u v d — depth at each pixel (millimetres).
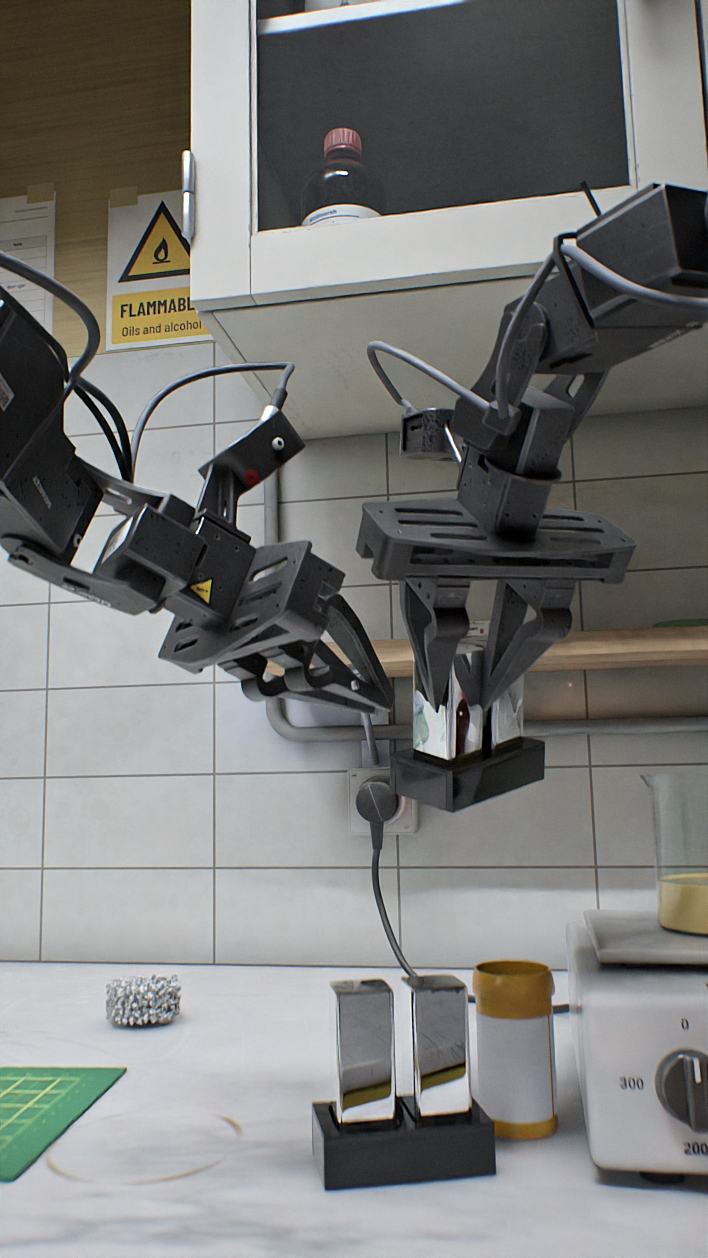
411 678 1009
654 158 696
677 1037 468
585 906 945
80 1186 474
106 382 1125
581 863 952
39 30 1213
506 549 473
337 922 987
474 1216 434
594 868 949
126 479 485
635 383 926
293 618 441
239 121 763
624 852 946
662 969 535
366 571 1035
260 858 1011
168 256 1131
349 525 1045
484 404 451
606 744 964
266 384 909
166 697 1056
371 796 918
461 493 516
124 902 1032
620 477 999
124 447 481
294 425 1020
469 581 489
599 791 958
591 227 379
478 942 959
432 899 973
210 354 1105
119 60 1184
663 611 972
